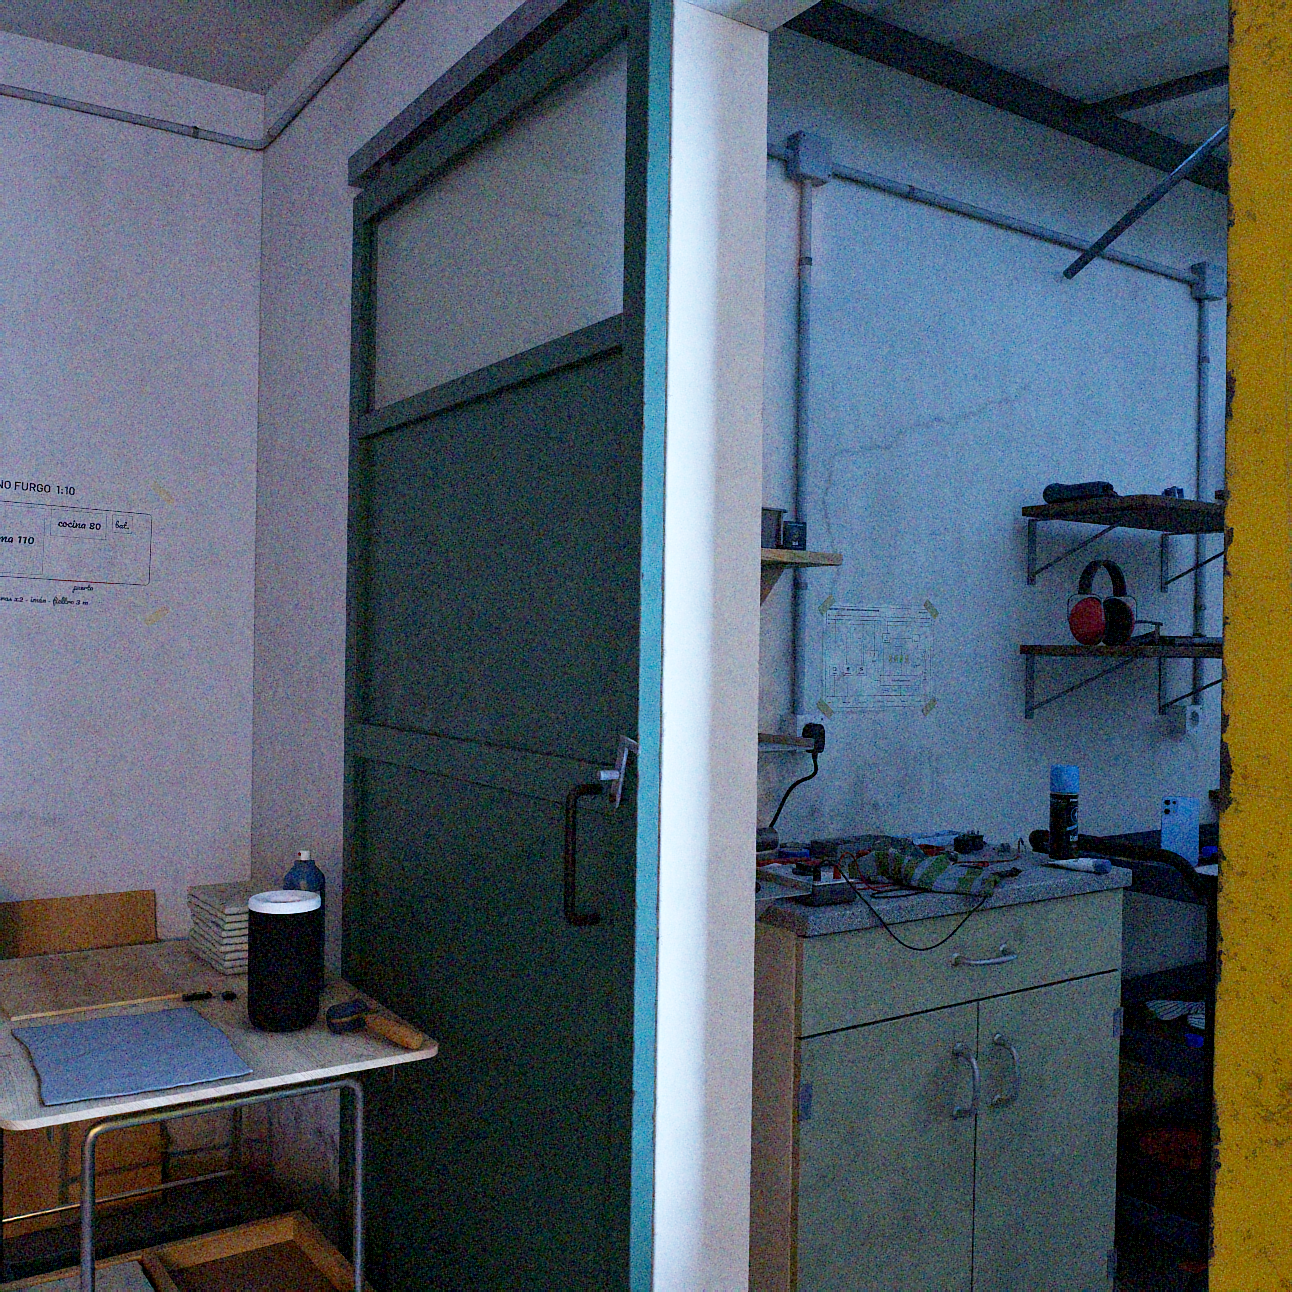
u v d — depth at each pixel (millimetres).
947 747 2540
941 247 2515
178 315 2839
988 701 2607
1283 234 416
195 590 2868
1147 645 2596
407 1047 1704
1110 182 2820
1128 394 2862
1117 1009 2165
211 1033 1733
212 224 2879
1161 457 2935
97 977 1998
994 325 2606
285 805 2738
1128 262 2836
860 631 2400
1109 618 2595
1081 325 2765
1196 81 2437
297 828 2668
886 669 2440
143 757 2808
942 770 2532
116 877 2778
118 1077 1551
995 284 2606
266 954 1745
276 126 2793
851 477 2385
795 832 2316
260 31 2626
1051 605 2717
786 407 2293
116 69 2757
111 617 2766
